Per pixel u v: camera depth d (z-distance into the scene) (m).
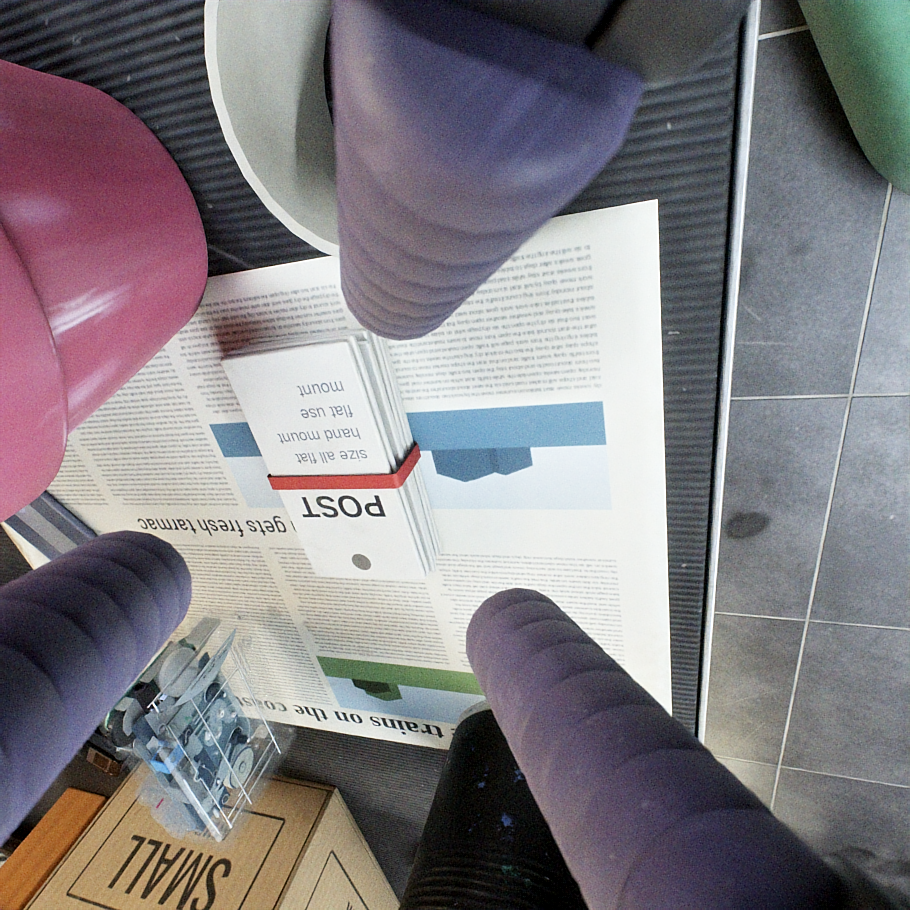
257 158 0.143
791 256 0.835
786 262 0.841
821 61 0.716
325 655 0.334
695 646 0.249
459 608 0.279
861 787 1.367
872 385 0.895
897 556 1.032
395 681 0.327
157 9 0.176
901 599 1.075
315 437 0.215
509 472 0.228
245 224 0.205
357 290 0.052
